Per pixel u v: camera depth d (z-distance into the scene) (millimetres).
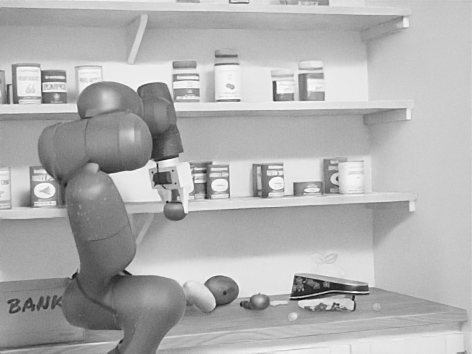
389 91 2861
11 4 2360
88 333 2300
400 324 2409
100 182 1691
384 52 2884
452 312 2456
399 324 2409
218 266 2849
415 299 2689
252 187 2884
